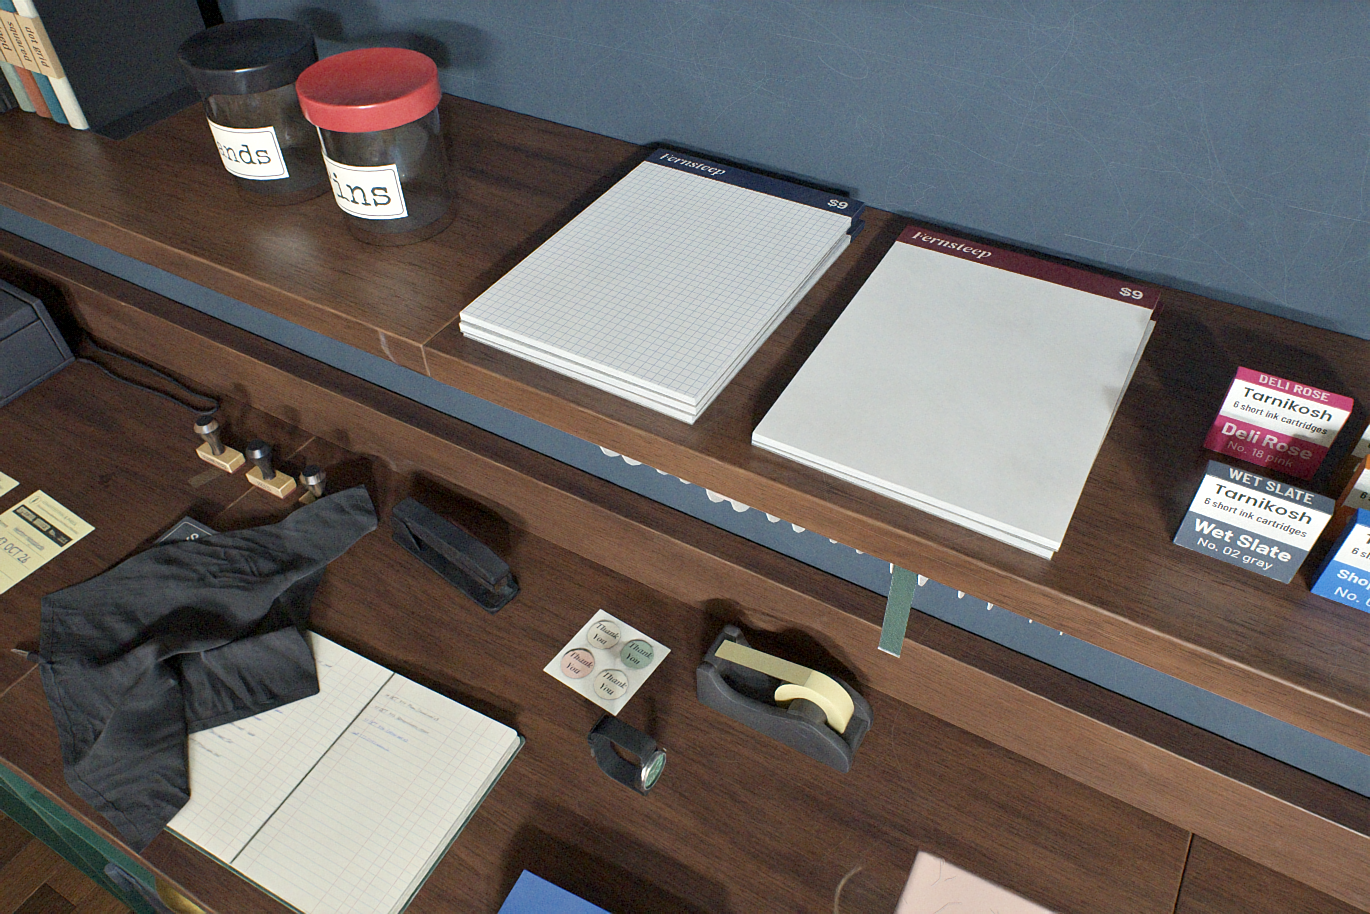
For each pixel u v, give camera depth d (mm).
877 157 632
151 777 865
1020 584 437
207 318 1203
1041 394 503
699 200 629
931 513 462
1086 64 535
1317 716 399
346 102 564
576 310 550
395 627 989
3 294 1225
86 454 1171
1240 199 538
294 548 1049
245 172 648
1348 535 402
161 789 856
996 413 494
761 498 491
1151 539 450
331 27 804
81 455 1170
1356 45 470
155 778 864
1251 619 418
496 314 548
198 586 1003
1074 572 437
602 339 531
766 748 890
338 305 586
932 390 506
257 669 945
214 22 873
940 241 602
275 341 1170
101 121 746
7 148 730
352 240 635
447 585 1025
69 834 1383
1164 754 786
